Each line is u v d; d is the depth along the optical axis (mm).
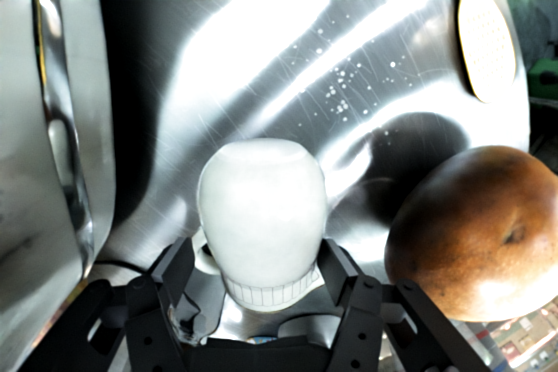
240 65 88
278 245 64
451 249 63
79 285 154
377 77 90
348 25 76
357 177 124
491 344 188
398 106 99
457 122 101
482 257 50
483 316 51
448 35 70
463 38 65
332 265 87
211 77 90
